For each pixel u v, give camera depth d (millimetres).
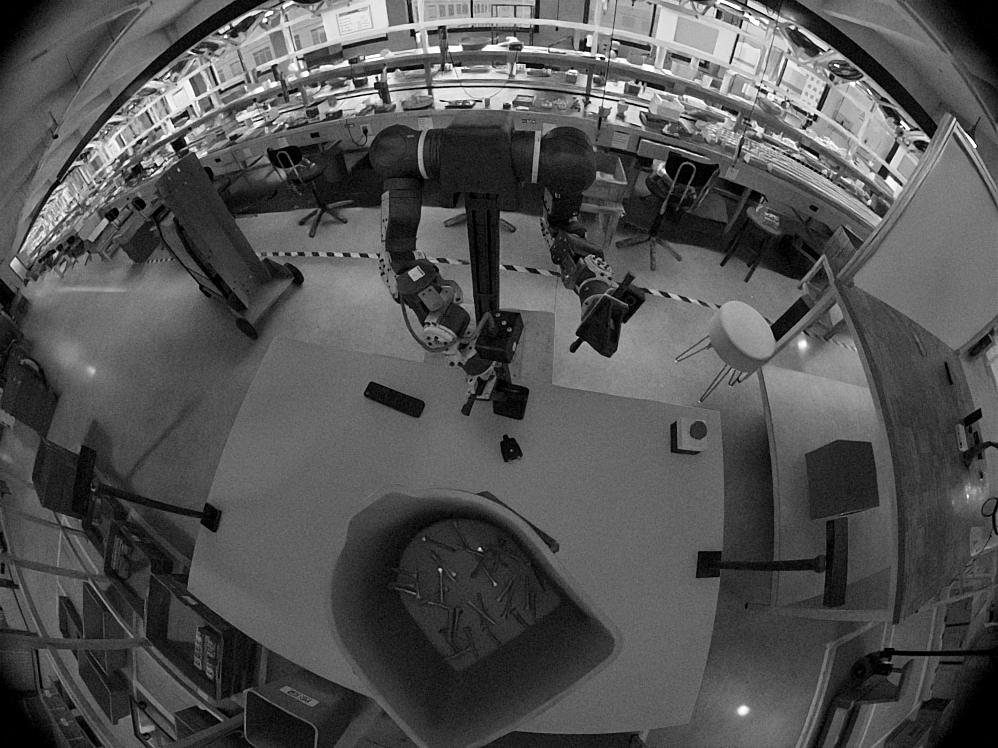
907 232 478
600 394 726
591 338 477
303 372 762
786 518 976
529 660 367
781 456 1118
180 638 695
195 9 1896
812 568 253
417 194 536
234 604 465
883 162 1152
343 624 307
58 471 806
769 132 1953
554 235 638
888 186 1288
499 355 428
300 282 1903
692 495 601
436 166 494
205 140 2229
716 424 679
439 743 224
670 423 686
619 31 1419
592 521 590
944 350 649
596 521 590
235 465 634
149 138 4529
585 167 455
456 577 538
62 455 940
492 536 578
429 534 579
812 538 904
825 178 1638
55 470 780
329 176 2581
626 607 498
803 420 1194
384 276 575
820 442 1127
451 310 446
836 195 1431
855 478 809
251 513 580
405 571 503
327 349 795
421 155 479
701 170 1313
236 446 658
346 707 754
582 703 397
